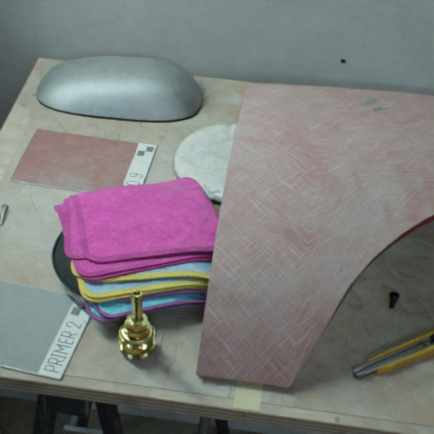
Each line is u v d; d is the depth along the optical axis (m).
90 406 0.929
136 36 1.299
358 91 1.100
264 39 1.276
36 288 0.974
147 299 0.936
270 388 0.894
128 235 0.976
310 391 0.893
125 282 0.941
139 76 1.199
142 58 1.233
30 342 0.920
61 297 0.966
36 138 1.164
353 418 0.873
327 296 0.895
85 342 0.925
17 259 1.007
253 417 0.877
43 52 1.336
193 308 0.966
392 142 0.988
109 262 0.950
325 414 0.875
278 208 0.934
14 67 1.358
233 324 0.895
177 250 0.960
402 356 0.922
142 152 1.153
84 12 1.287
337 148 0.981
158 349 0.923
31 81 1.261
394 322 0.965
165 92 1.194
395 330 0.956
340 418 0.872
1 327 0.932
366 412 0.878
